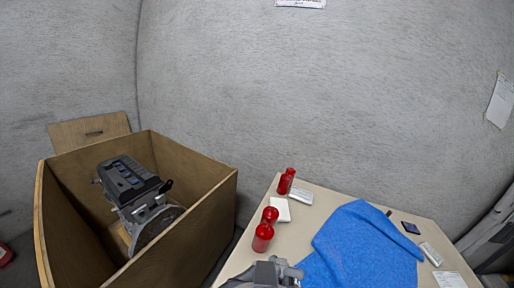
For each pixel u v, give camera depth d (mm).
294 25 474
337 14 396
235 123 751
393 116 461
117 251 494
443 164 407
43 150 352
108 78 738
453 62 263
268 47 548
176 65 760
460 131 330
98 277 197
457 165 371
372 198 614
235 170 632
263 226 283
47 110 343
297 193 536
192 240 402
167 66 792
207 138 868
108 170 426
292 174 555
